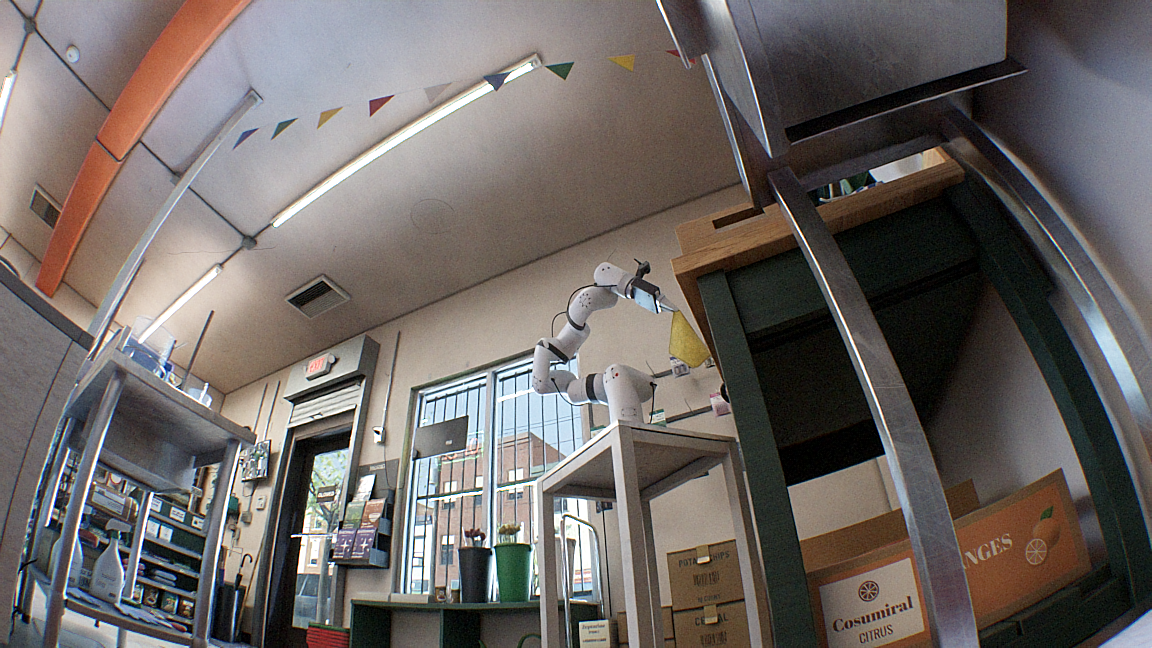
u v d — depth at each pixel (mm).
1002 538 365
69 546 581
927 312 632
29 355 615
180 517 2929
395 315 4417
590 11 2381
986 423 731
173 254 3570
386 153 3057
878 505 1808
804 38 315
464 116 2890
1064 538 309
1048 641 229
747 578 971
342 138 2924
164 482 1237
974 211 533
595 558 2348
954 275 584
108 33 1899
